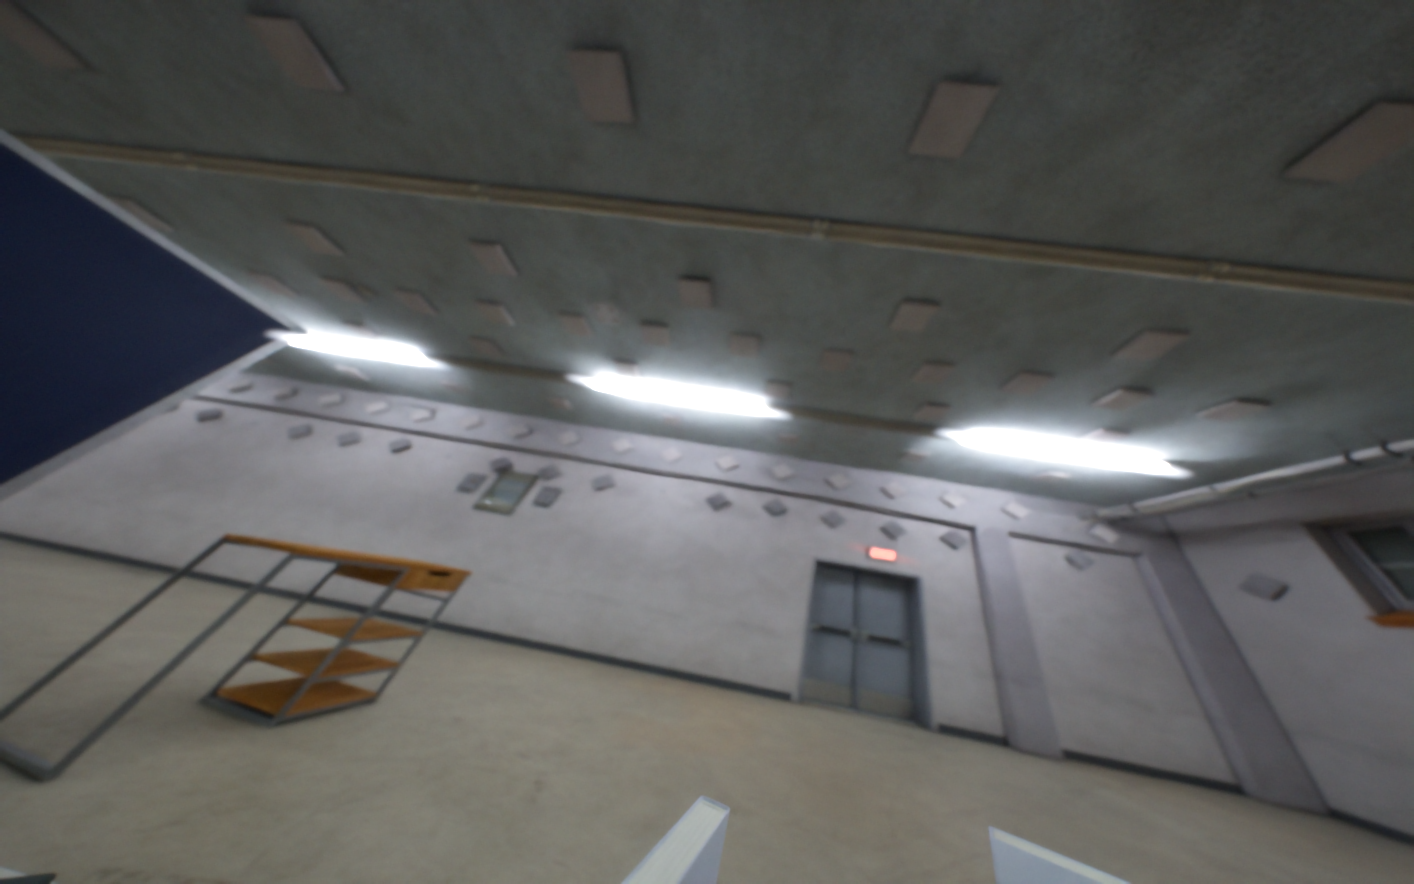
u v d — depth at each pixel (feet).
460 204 8.234
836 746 8.558
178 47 6.340
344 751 4.778
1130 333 8.296
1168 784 10.689
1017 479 16.116
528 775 5.021
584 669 11.235
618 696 9.220
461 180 7.657
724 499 16.741
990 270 7.500
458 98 6.315
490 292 10.792
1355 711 10.631
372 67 6.115
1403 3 3.939
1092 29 4.458
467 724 6.179
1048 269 7.273
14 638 6.198
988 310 8.388
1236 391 9.324
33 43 6.526
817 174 6.432
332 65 6.189
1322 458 11.172
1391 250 5.997
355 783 4.209
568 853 3.763
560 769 5.325
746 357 11.518
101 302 2.806
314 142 7.491
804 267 8.189
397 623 12.678
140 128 7.880
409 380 17.681
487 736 5.895
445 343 13.915
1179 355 8.615
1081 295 7.658
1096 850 5.925
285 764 4.308
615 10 5.013
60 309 2.657
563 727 6.777
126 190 9.587
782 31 4.922
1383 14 4.020
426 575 6.824
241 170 8.013
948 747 10.223
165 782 3.697
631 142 6.477
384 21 5.543
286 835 3.344
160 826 3.195
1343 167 5.066
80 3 6.001
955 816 6.181
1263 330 7.671
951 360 10.071
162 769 3.864
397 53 5.880
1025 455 14.091
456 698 7.182
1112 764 11.404
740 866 4.042
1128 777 10.630
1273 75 4.542
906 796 6.596
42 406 2.694
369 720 5.697
